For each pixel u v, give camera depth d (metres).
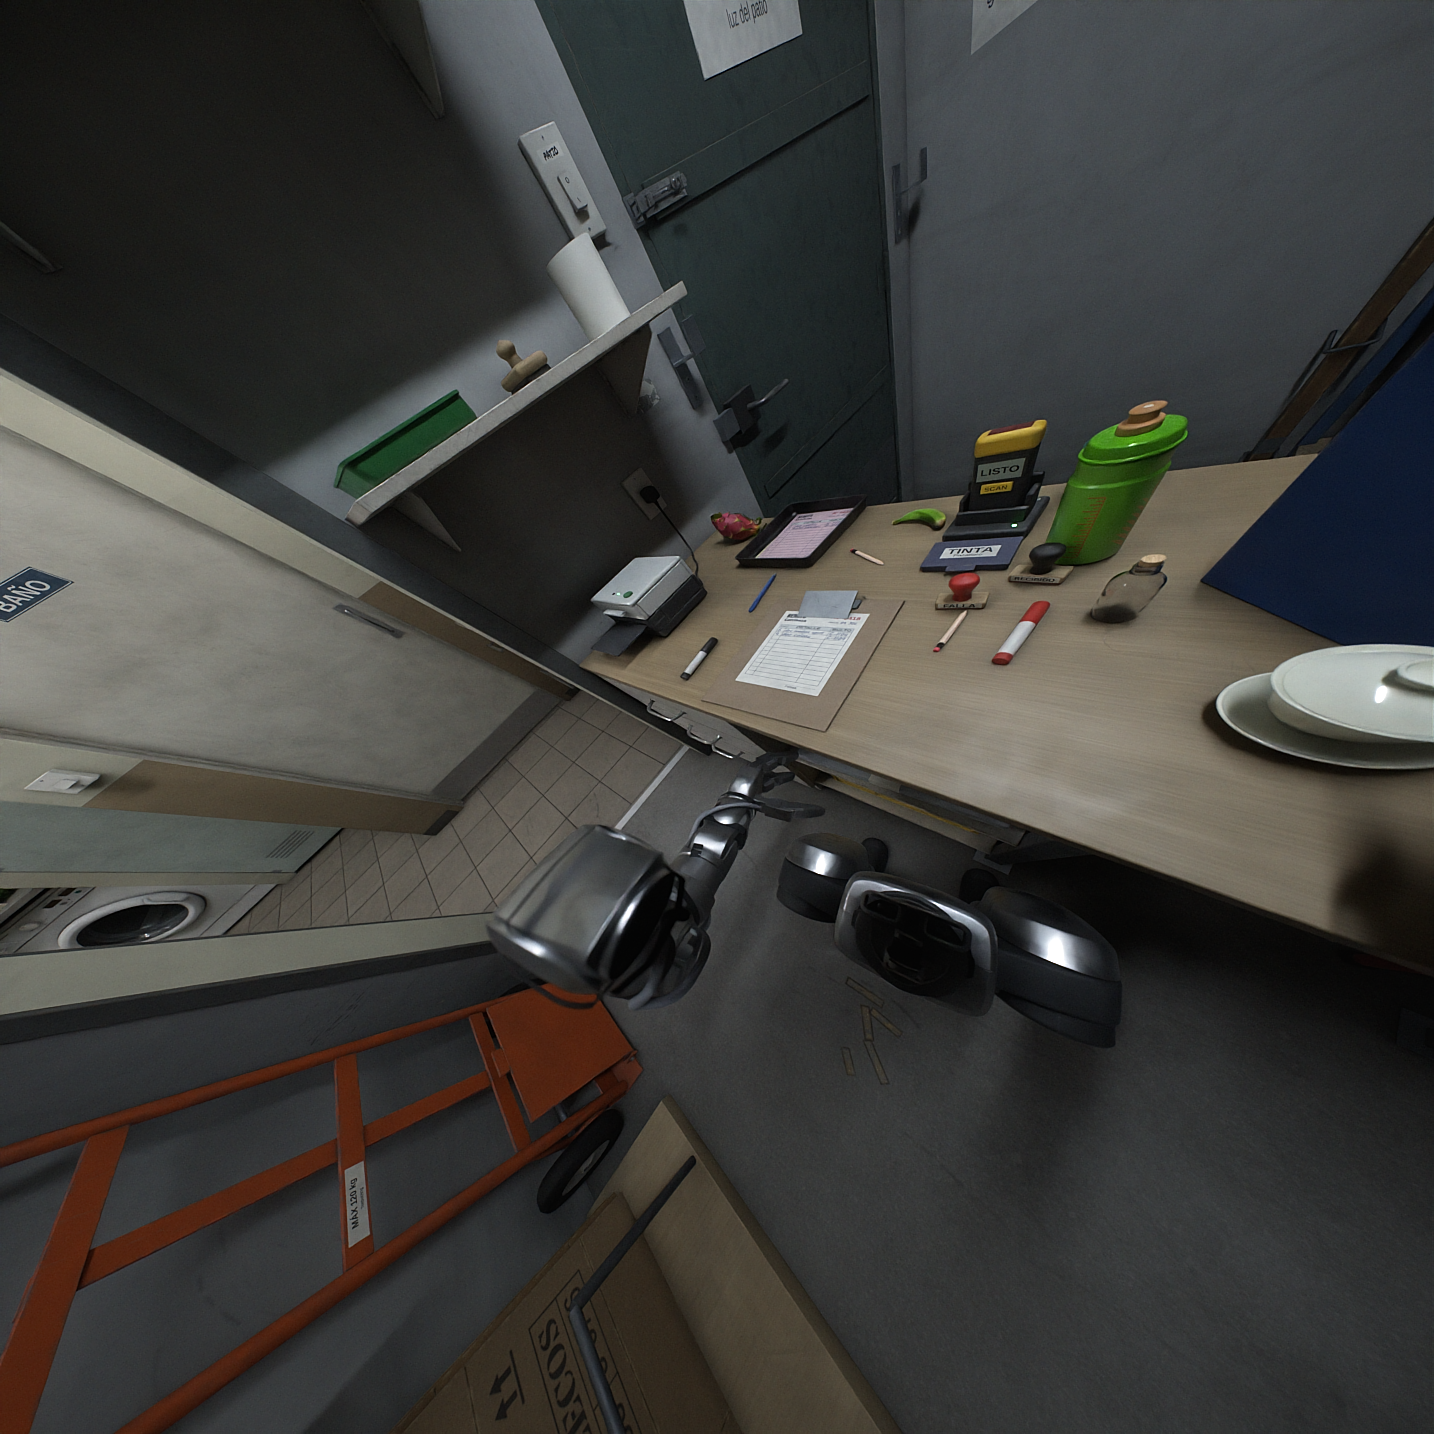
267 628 1.280
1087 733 0.354
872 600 0.587
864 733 0.455
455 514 0.619
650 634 0.832
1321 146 0.760
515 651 0.808
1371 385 0.989
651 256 0.670
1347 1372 0.443
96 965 0.586
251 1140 0.670
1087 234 0.975
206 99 0.360
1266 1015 0.608
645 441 0.796
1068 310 1.106
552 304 0.600
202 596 1.159
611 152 0.578
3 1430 0.328
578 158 0.555
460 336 0.542
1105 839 0.303
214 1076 0.696
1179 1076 0.608
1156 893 0.740
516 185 0.522
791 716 0.515
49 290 0.345
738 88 0.665
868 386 1.258
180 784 1.241
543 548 0.736
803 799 1.182
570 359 0.487
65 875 1.701
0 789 1.014
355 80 0.409
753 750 0.868
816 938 0.940
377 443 0.402
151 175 0.356
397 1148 0.751
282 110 0.387
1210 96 0.764
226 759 1.335
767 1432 0.556
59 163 0.328
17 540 0.929
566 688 2.136
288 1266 0.568
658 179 0.631
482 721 1.931
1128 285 1.018
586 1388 0.549
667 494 0.884
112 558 1.028
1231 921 0.680
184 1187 0.591
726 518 0.865
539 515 0.708
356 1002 0.838
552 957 0.146
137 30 0.329
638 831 1.386
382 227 0.458
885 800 0.970
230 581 1.185
